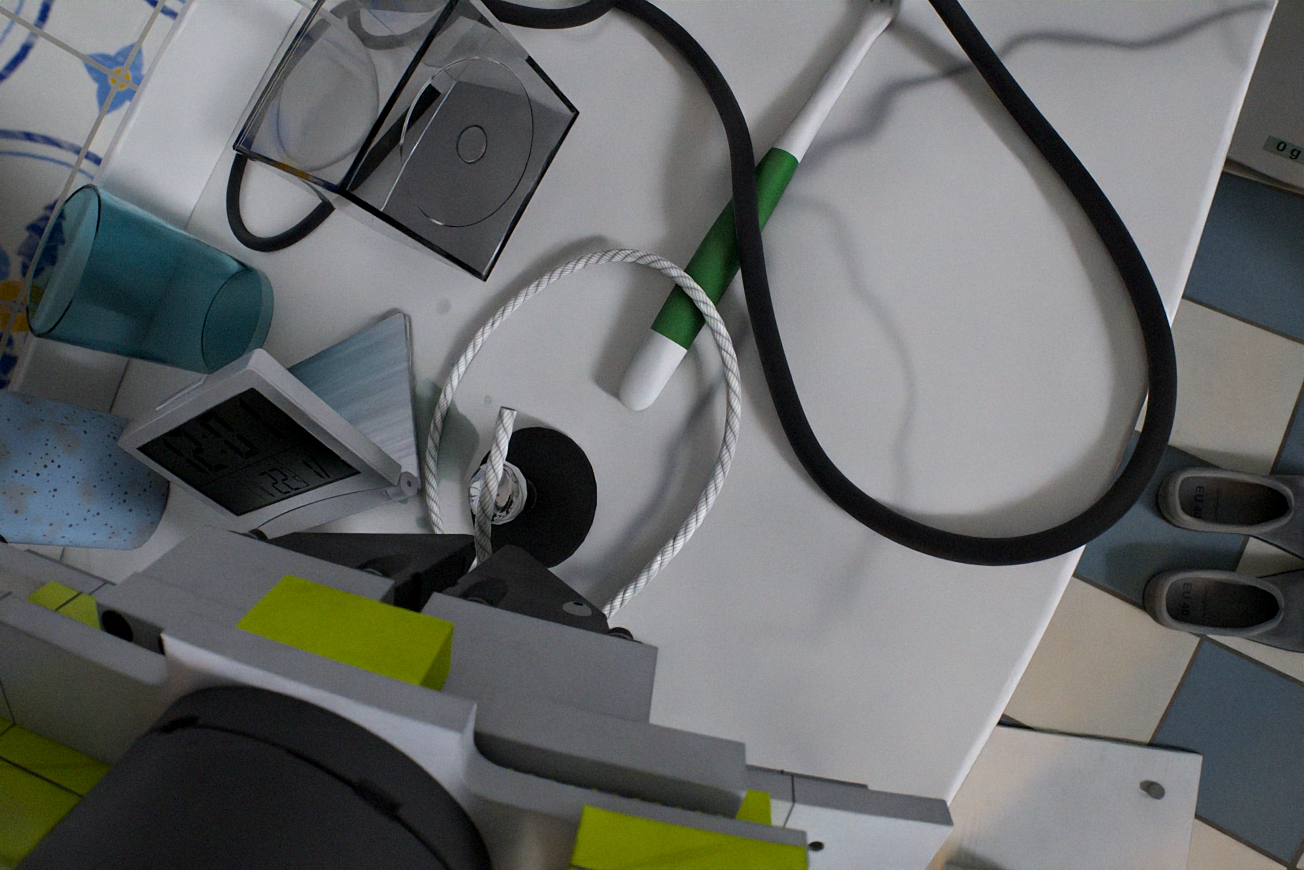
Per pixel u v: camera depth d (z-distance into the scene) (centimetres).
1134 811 68.9
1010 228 18.3
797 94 21.9
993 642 16.6
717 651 19.7
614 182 24.3
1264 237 74.3
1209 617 69.5
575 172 25.1
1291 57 73.8
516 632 11.8
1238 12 16.2
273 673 8.2
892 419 18.8
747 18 23.3
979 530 17.3
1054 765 74.0
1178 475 70.8
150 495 31.6
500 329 25.2
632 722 10.2
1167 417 15.2
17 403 26.6
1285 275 72.6
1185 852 65.5
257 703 8.0
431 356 26.4
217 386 19.8
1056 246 17.6
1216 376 74.8
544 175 25.7
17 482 25.5
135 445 22.3
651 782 9.4
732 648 19.5
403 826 7.5
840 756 17.7
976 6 19.8
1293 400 70.2
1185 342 77.1
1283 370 71.2
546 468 22.3
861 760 17.4
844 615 18.4
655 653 12.0
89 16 29.0
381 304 28.1
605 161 24.7
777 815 10.6
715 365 21.4
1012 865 73.4
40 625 8.9
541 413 23.7
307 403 21.0
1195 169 16.2
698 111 23.4
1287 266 72.6
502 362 24.8
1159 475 76.1
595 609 14.3
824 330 20.1
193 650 8.2
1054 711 76.4
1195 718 69.0
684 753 9.8
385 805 7.7
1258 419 71.8
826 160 21.1
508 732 9.5
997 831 75.1
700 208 22.6
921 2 20.6
